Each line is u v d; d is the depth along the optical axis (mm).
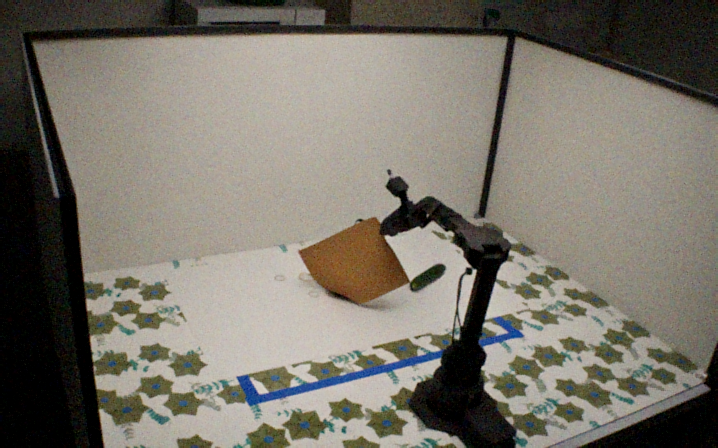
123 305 1895
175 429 1473
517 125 2434
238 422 1515
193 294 1982
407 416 1586
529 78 2344
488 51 2373
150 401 1546
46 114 1074
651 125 1909
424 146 2419
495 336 1924
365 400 1627
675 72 3182
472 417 1518
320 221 2349
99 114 1853
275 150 2156
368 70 2188
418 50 2242
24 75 1509
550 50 2234
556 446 1530
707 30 2982
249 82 2021
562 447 1528
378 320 1948
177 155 2012
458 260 2326
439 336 1902
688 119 1793
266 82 2046
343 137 2251
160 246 2109
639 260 2011
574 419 1617
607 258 2128
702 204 1787
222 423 1507
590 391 1722
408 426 1555
